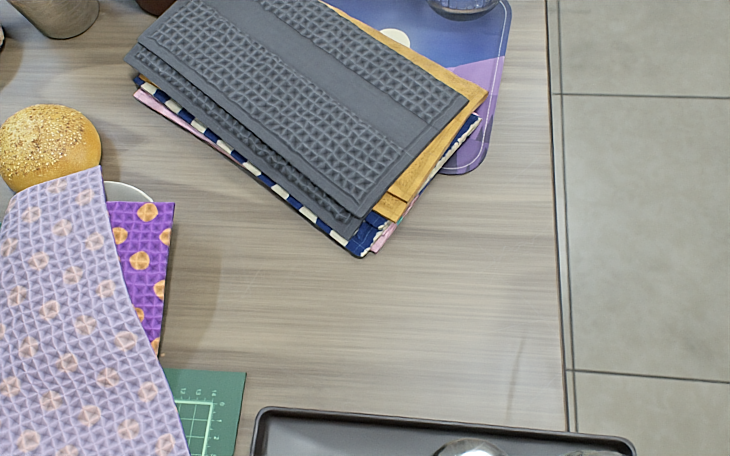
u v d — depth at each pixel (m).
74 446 0.351
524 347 0.375
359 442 0.355
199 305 0.398
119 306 0.365
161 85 0.440
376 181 0.394
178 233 0.420
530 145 0.430
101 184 0.400
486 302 0.387
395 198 0.399
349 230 0.399
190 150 0.446
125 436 0.358
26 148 0.412
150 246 0.382
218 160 0.441
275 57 0.436
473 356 0.374
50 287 0.371
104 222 0.387
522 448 0.348
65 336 0.359
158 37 0.451
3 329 0.365
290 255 0.408
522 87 0.450
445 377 0.370
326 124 0.411
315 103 0.419
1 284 0.374
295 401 0.370
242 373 0.375
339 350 0.380
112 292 0.367
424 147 0.402
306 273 0.402
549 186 0.417
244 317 0.393
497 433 0.349
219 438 0.361
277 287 0.400
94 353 0.360
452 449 0.273
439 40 0.469
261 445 0.353
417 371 0.372
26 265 0.377
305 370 0.377
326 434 0.357
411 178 0.399
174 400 0.371
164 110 0.454
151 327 0.371
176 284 0.405
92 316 0.363
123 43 0.489
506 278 0.393
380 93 0.419
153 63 0.446
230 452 0.358
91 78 0.477
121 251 0.381
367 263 0.402
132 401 0.365
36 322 0.362
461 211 0.413
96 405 0.361
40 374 0.357
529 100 0.445
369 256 0.404
